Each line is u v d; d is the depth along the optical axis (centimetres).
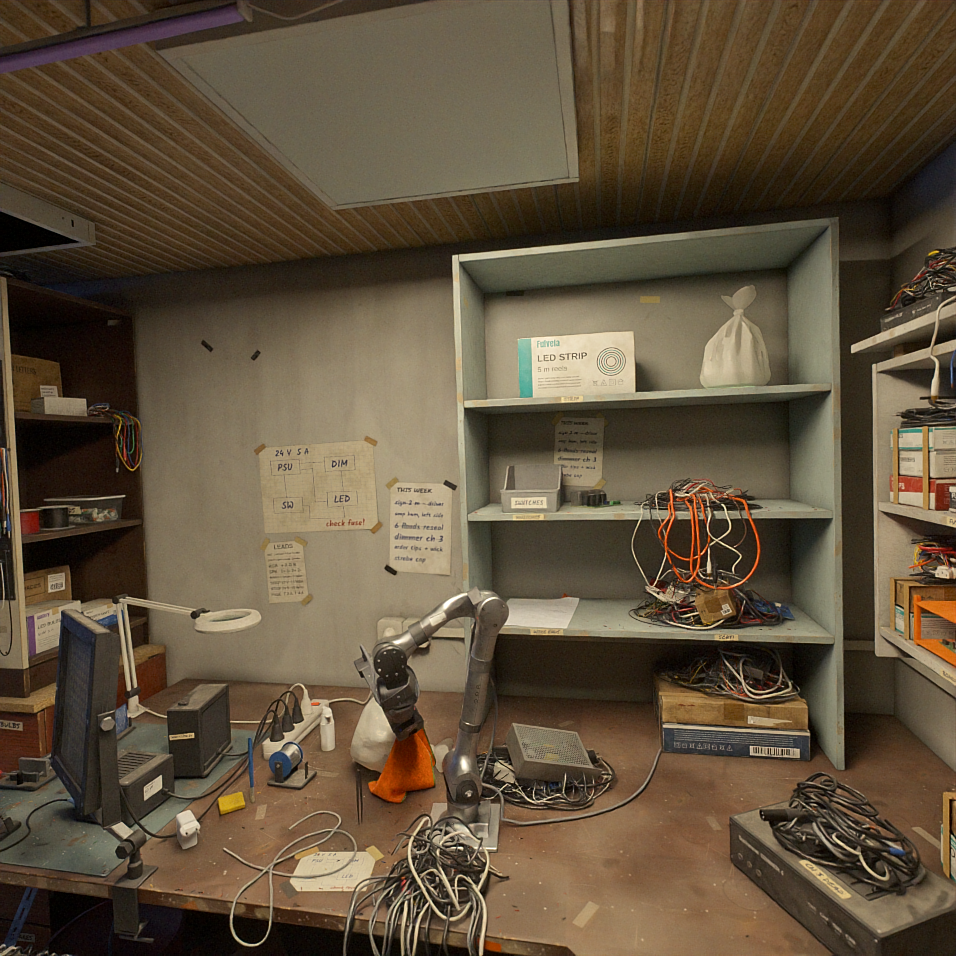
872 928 84.8
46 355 220.6
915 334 110.5
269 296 203.3
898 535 127.6
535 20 84.2
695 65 104.7
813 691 156.7
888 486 127.6
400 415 195.7
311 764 152.1
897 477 122.3
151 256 193.0
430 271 191.8
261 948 178.1
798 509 144.9
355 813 130.7
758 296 171.9
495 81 97.8
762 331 172.1
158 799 134.7
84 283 217.8
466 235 183.1
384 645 117.7
